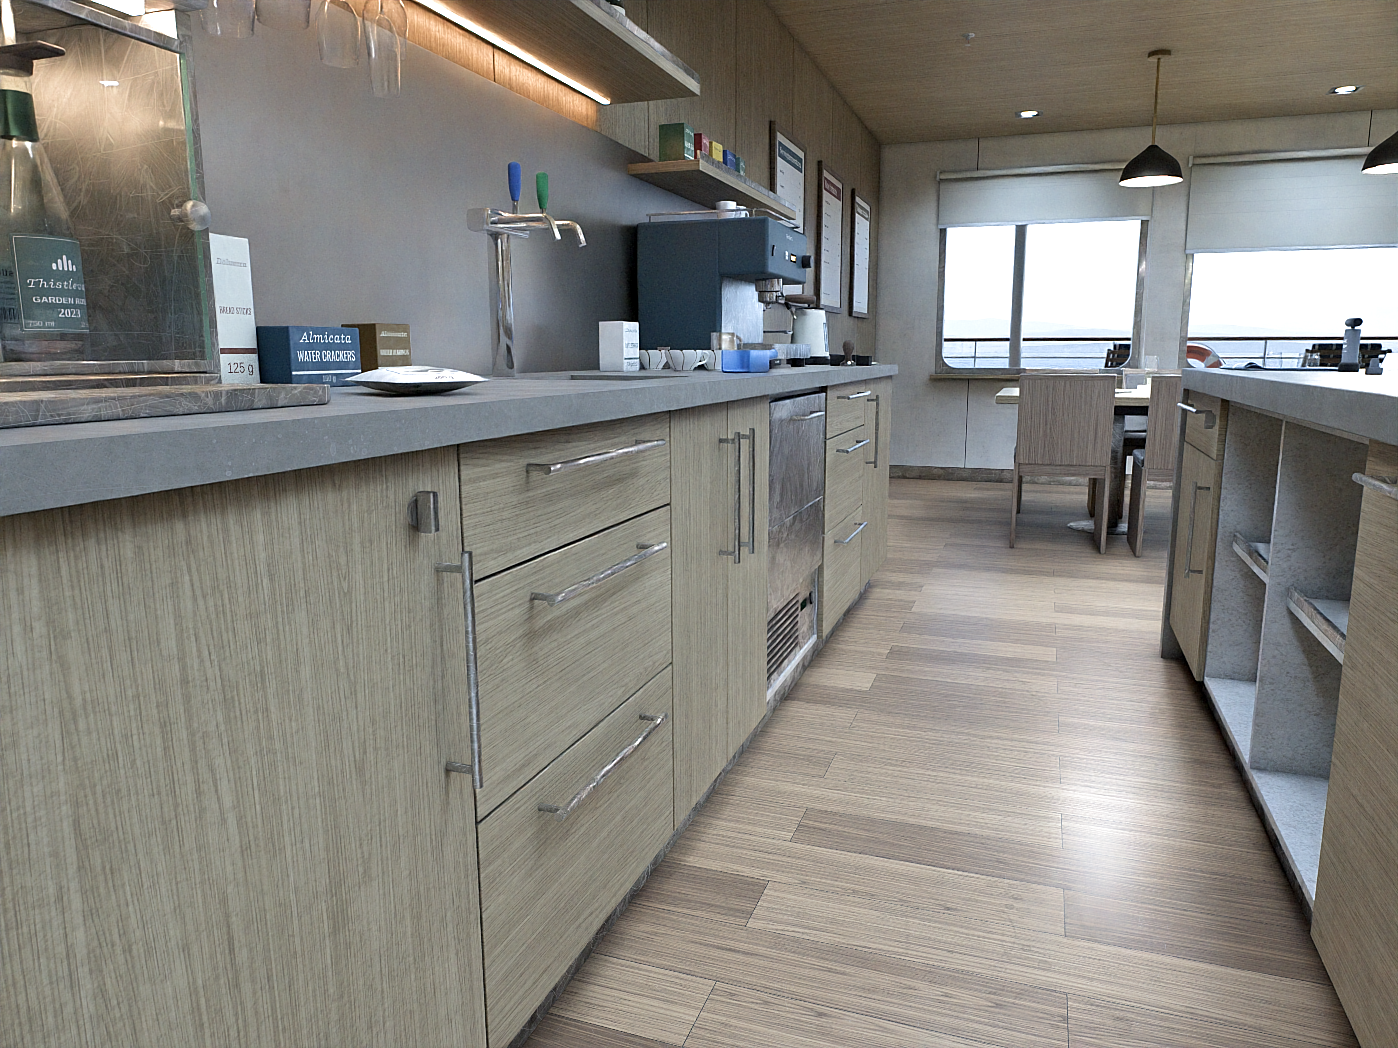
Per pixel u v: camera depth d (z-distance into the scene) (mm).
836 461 2839
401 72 1830
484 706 1067
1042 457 4537
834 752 2299
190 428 657
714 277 2786
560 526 1215
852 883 1732
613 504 1363
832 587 2886
